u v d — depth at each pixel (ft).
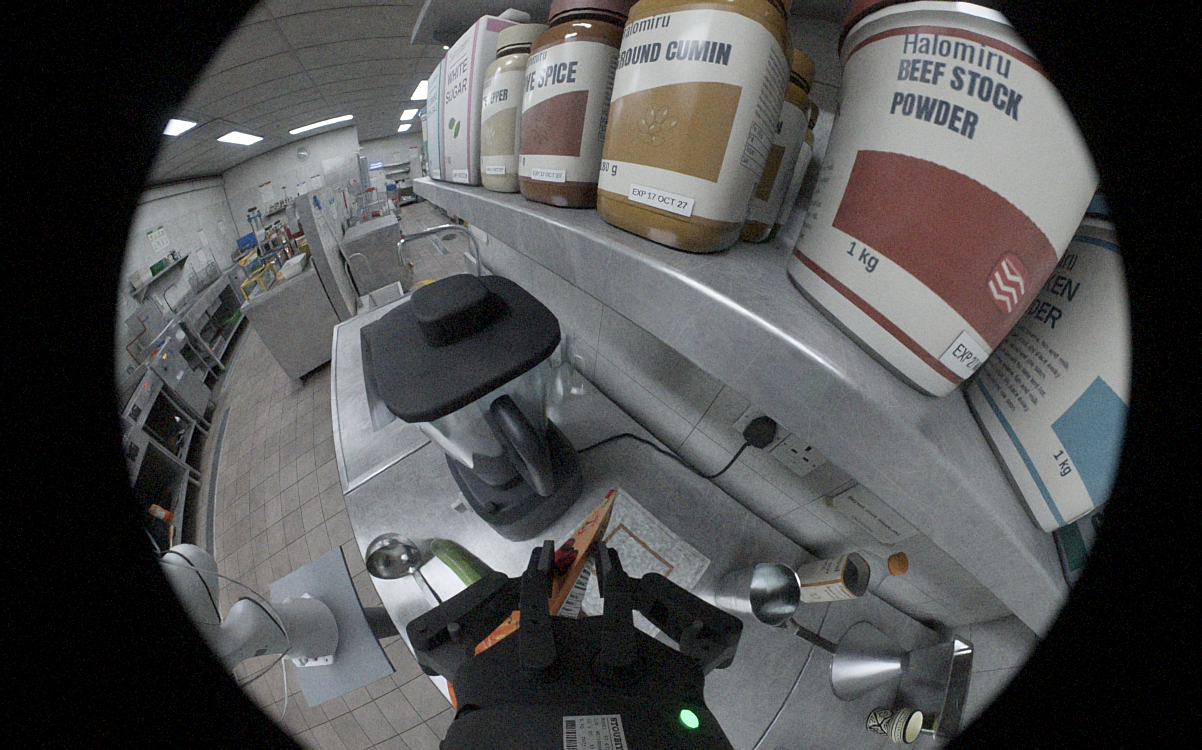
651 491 1.586
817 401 0.198
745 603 0.794
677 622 0.235
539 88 0.274
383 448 1.351
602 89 0.268
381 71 2.916
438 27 0.413
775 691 0.497
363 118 6.558
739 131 0.192
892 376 0.188
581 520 1.369
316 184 7.118
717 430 1.531
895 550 0.765
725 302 0.230
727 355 0.253
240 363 2.816
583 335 2.106
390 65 2.829
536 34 0.259
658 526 1.392
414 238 1.654
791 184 0.498
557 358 2.343
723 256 0.334
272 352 2.649
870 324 0.193
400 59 2.759
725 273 0.278
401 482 1.218
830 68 0.348
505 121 0.382
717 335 0.251
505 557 1.097
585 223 0.342
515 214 0.408
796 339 0.197
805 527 1.284
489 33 0.282
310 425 3.149
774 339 0.209
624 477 1.639
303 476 2.354
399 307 0.593
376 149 14.084
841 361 0.184
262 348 3.700
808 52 0.354
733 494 1.678
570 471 1.132
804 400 0.208
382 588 0.679
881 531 0.833
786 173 0.360
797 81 0.236
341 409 1.418
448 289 0.531
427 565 0.906
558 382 2.175
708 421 1.554
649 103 0.203
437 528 1.096
